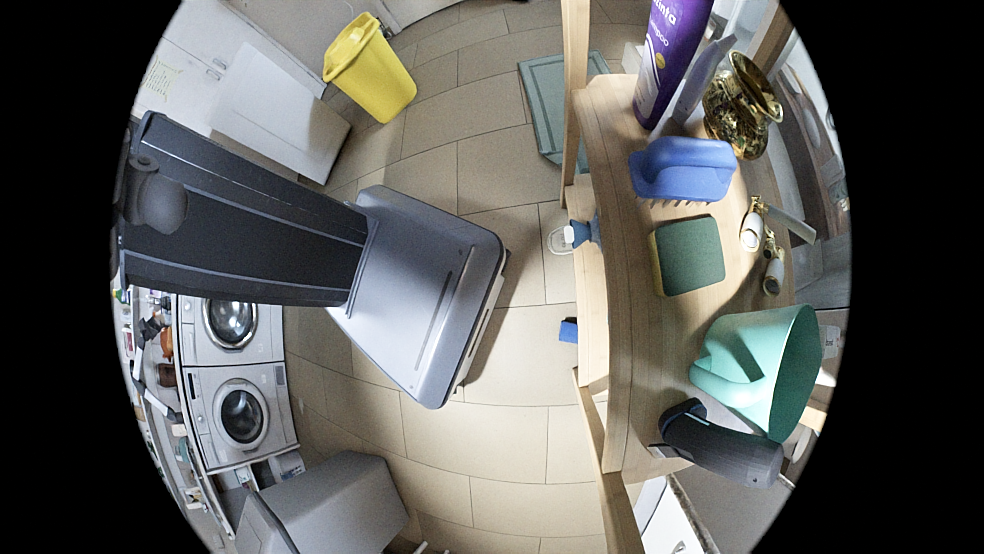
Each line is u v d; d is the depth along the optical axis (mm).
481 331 645
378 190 689
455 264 518
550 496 566
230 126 478
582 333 492
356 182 1058
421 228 562
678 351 179
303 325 1084
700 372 118
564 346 652
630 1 702
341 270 543
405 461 759
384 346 553
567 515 526
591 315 491
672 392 173
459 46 992
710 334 156
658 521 243
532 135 782
